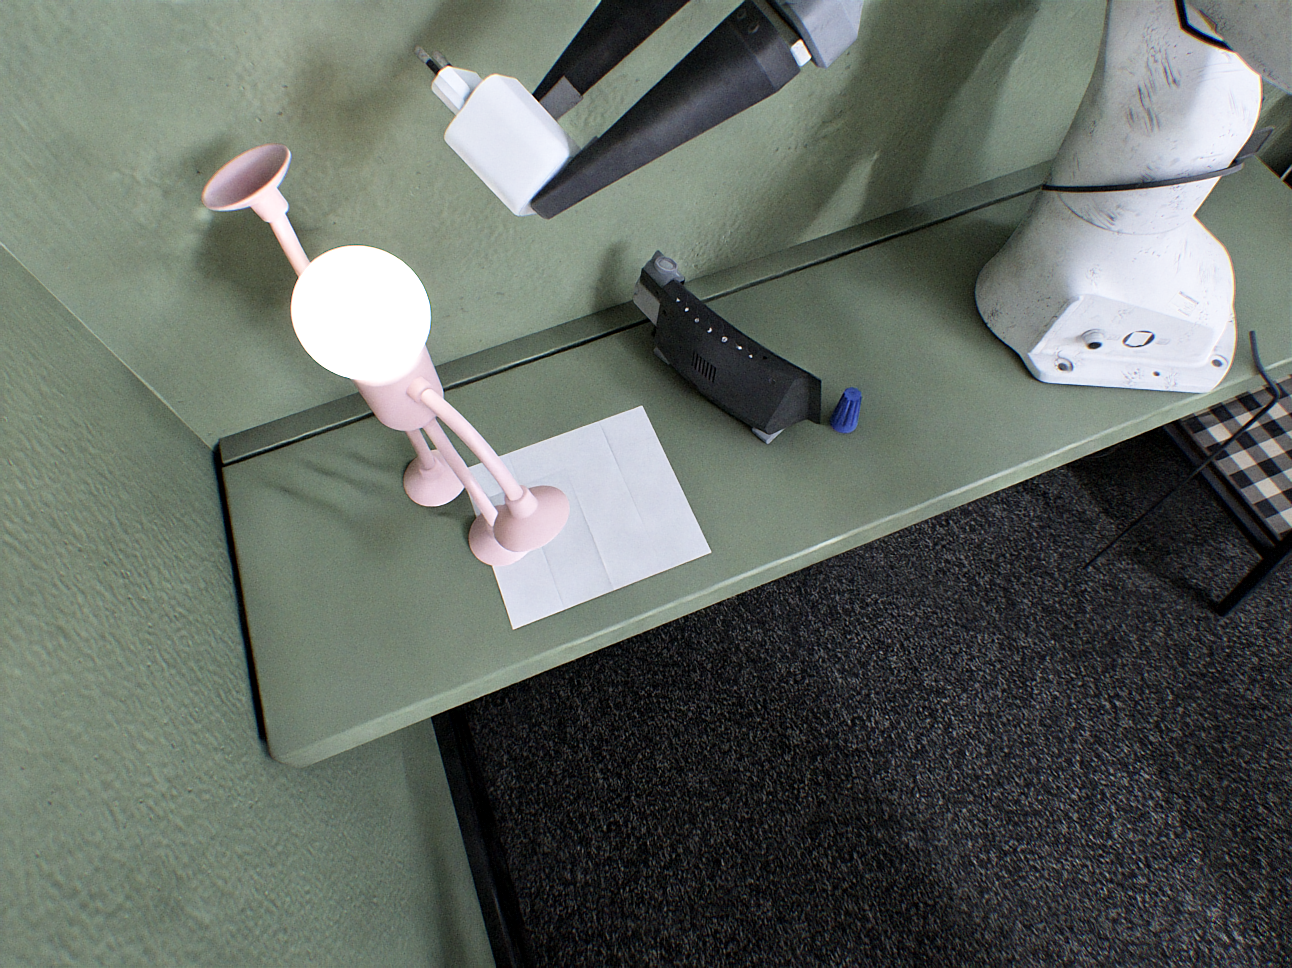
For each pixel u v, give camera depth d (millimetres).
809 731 1307
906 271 786
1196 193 581
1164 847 1208
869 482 682
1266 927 1155
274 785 611
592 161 357
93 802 404
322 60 491
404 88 525
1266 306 751
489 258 672
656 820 1254
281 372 690
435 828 1010
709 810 1257
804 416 685
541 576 653
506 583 651
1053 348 718
